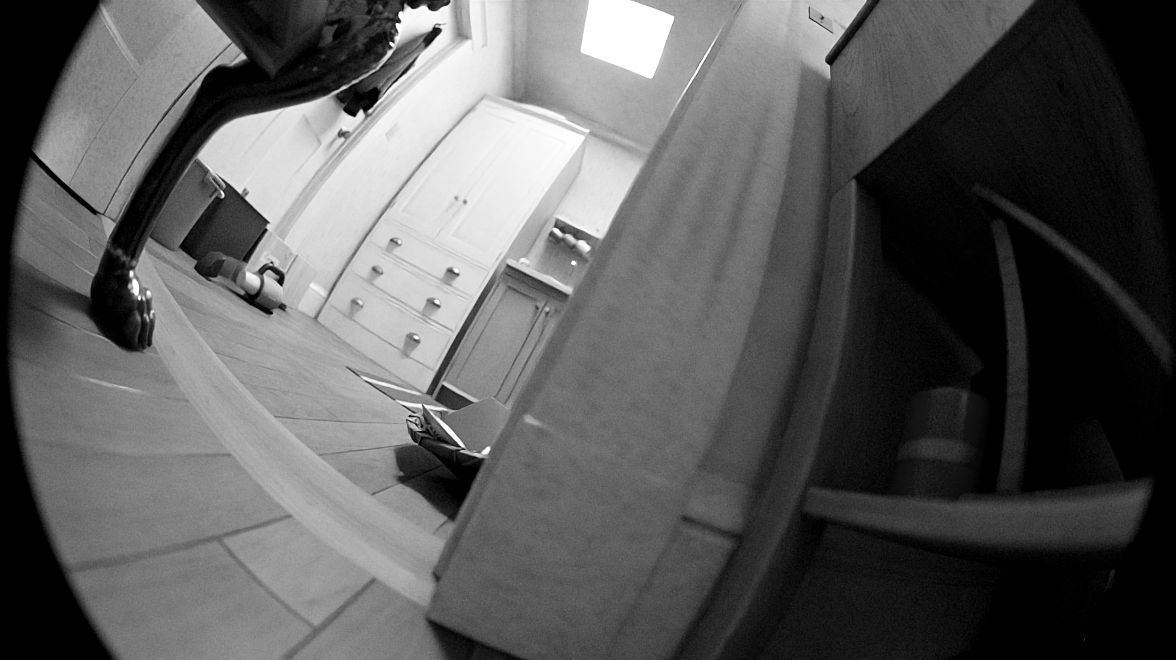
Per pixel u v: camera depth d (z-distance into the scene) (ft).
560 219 8.773
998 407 0.692
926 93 0.583
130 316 0.461
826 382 0.740
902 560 0.810
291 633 0.297
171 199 1.437
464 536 0.671
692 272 0.940
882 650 0.675
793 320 1.011
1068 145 0.252
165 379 0.577
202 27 0.716
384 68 4.691
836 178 1.055
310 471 0.905
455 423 2.162
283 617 0.317
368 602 0.528
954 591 0.761
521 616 0.631
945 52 0.478
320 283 6.235
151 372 0.522
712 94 1.149
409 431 1.775
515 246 7.681
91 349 0.270
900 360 1.052
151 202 0.493
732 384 0.930
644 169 1.226
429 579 0.760
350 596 0.508
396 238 6.904
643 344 0.867
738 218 1.013
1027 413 0.331
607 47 8.146
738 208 1.021
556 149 8.091
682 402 0.847
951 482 0.474
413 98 6.034
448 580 0.632
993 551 0.237
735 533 0.770
